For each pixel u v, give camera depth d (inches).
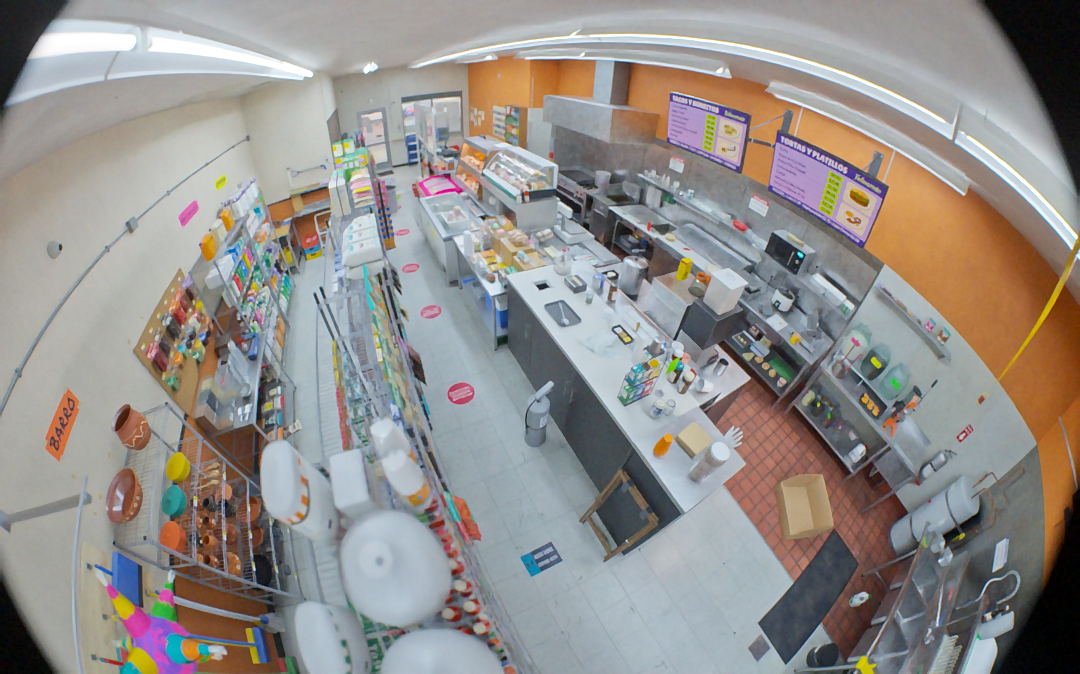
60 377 23.20
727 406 114.79
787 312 137.80
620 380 95.75
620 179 232.18
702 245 170.79
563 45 139.42
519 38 97.15
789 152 68.05
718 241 171.53
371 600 22.26
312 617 19.89
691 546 97.68
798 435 127.85
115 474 34.16
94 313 36.35
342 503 29.78
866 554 79.60
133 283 53.33
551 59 230.32
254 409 90.57
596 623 81.15
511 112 272.40
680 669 66.83
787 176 73.77
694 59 97.35
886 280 88.89
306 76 148.82
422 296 191.77
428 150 285.06
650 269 195.12
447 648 20.29
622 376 96.83
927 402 76.06
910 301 79.58
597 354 102.71
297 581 81.53
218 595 51.18
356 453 34.07
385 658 19.42
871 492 99.87
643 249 221.10
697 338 99.73
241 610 56.65
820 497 96.89
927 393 75.98
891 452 82.67
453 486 114.46
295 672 52.66
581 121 190.19
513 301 134.05
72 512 17.60
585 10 54.52
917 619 33.06
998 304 38.02
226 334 103.09
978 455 47.63
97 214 35.27
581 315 115.64
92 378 33.67
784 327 129.22
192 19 14.93
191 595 41.31
